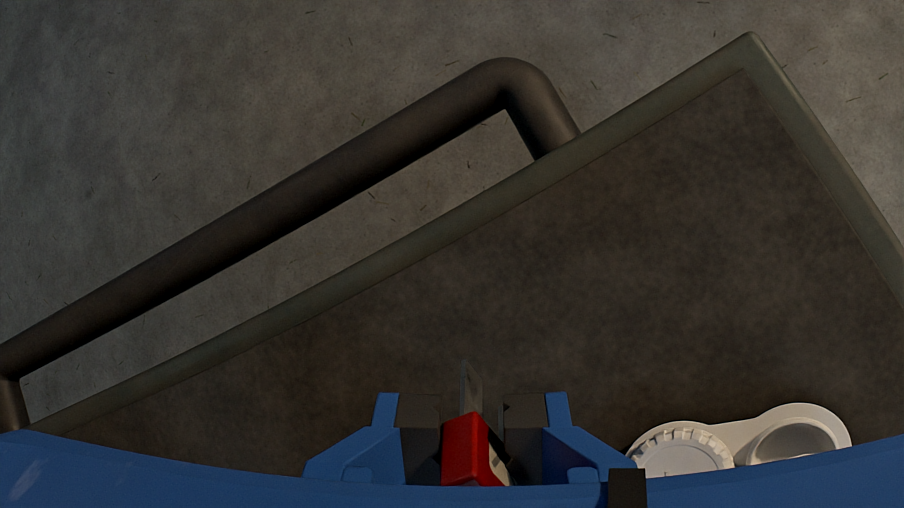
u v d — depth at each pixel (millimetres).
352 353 244
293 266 1098
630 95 1093
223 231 327
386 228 1092
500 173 1089
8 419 311
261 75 1244
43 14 1436
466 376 176
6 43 1436
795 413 202
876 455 118
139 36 1342
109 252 1176
